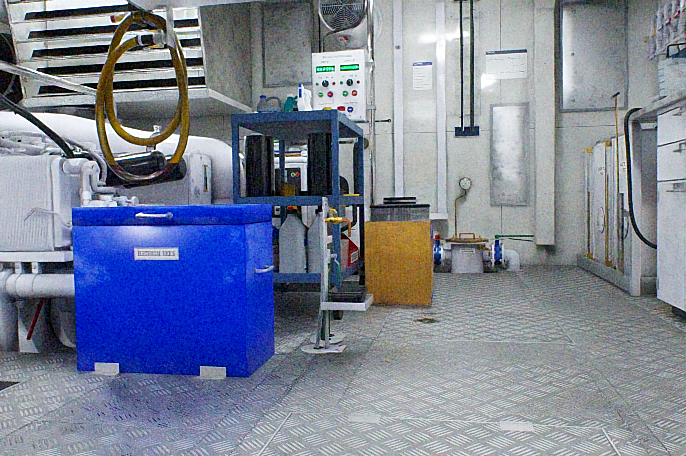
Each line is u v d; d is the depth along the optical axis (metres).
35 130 3.432
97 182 2.308
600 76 4.306
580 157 4.383
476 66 4.494
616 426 1.313
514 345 2.051
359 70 3.822
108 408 1.486
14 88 5.084
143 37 2.139
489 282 3.596
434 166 4.583
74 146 2.704
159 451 1.223
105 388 1.648
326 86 3.858
